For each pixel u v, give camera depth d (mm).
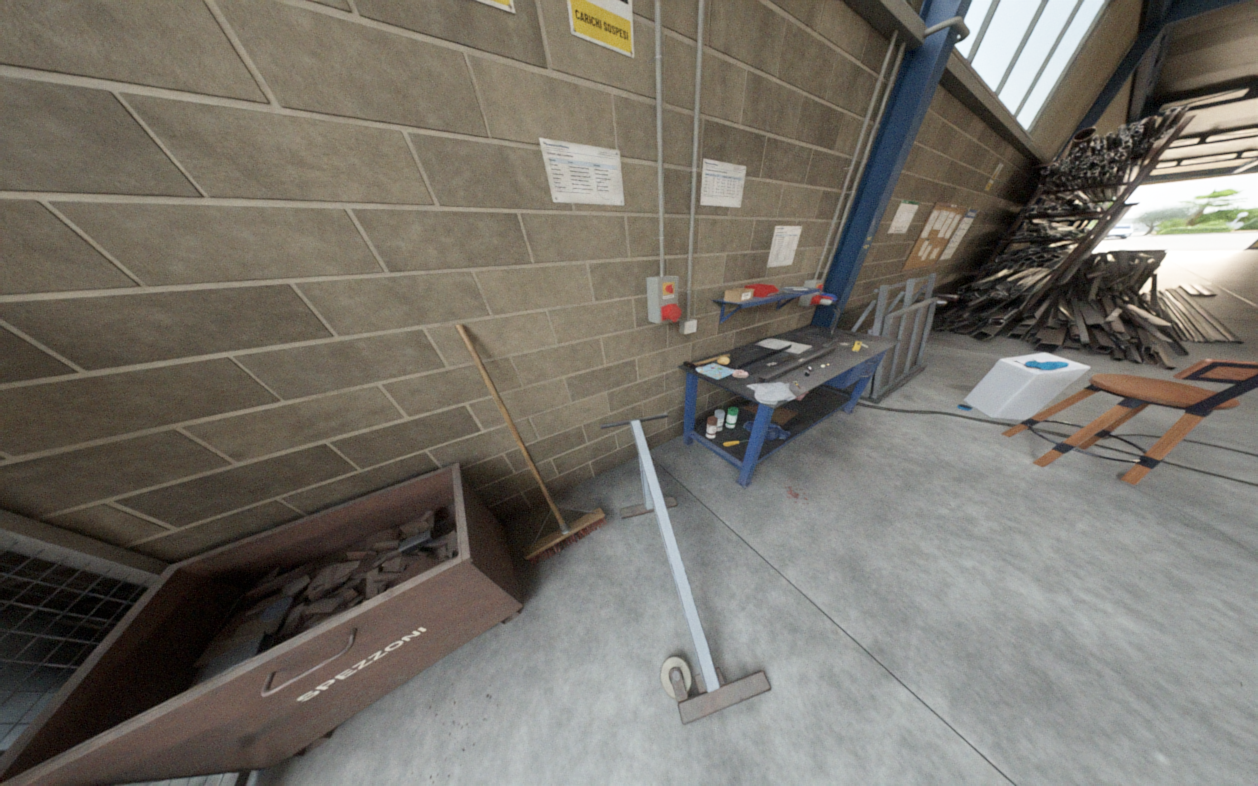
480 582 844
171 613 698
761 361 1594
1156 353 2927
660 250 1129
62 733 504
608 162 903
